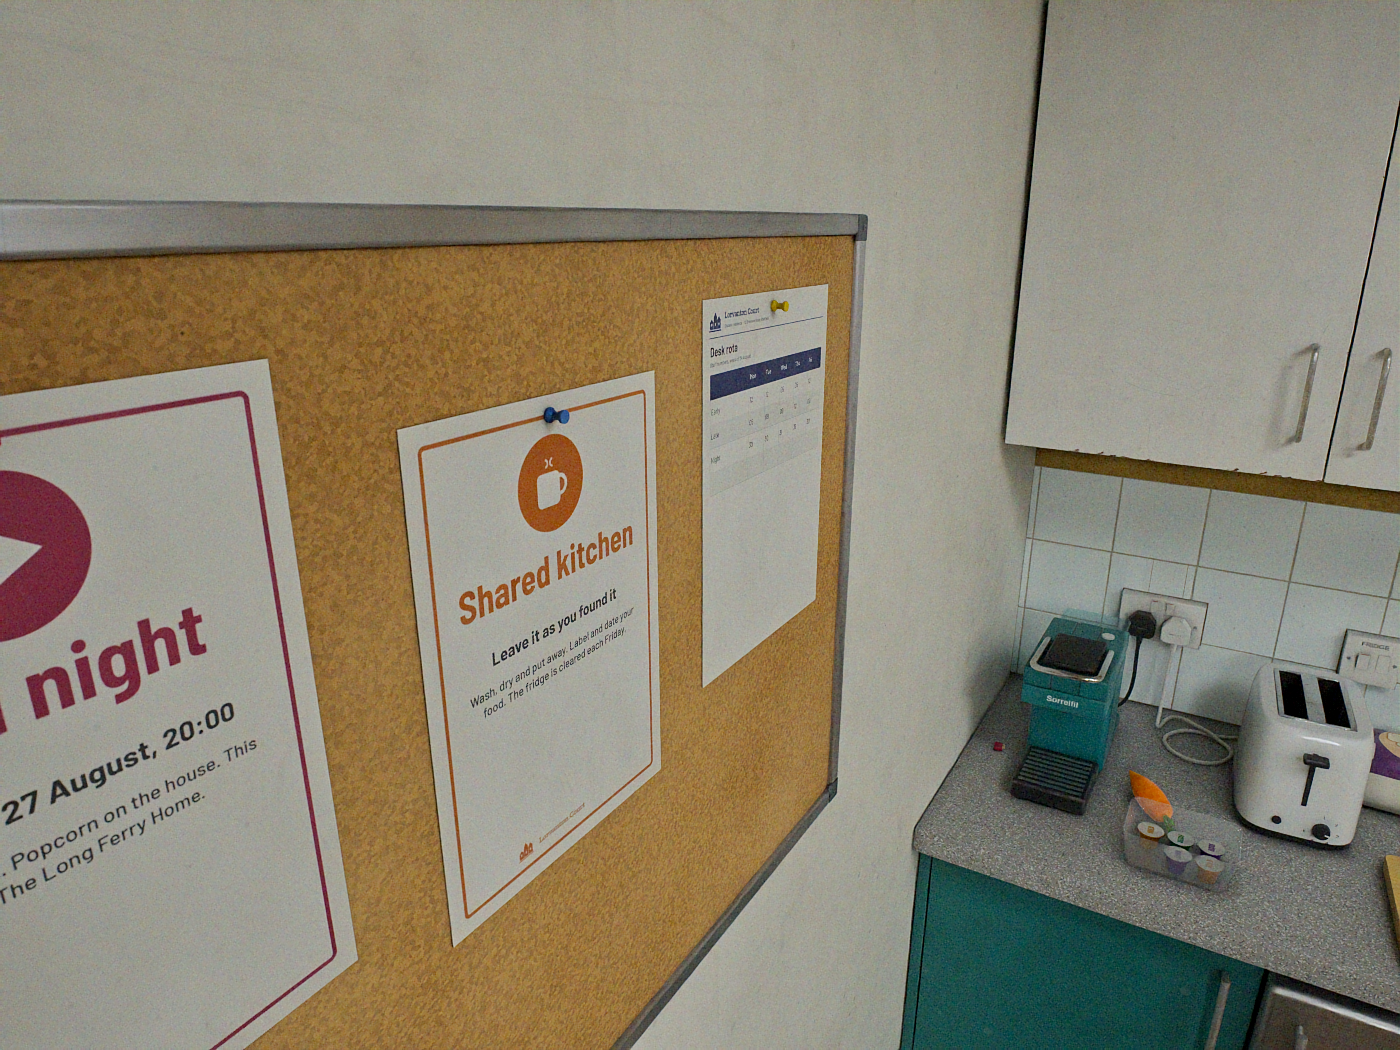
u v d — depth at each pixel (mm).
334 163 389
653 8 556
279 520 378
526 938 577
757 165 694
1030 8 1266
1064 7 1294
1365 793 1468
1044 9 1331
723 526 710
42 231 284
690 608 689
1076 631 1592
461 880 513
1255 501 1619
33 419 294
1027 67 1301
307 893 421
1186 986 1322
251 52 350
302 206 359
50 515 303
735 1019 939
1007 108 1246
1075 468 1767
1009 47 1209
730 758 792
